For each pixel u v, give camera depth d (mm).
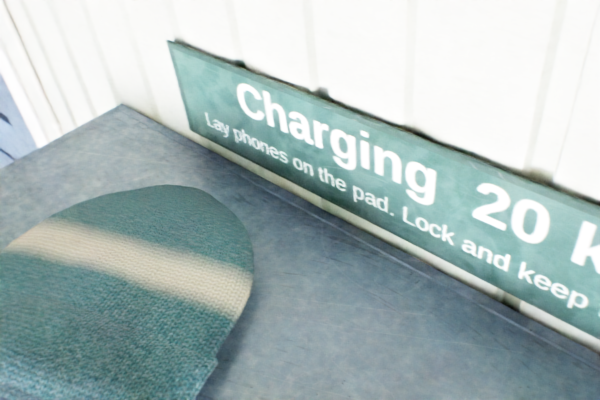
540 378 366
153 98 639
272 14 417
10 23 786
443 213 397
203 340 387
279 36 425
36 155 614
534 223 346
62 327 388
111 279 426
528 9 284
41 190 567
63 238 471
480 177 355
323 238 479
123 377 358
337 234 481
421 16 338
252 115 493
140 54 604
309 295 435
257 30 439
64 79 781
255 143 516
